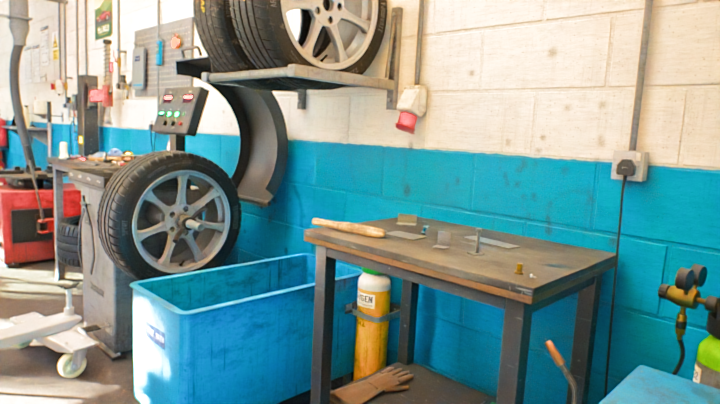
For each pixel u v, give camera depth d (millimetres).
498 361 1906
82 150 4431
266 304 1920
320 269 1700
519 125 1795
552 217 1731
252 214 2986
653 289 1525
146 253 2334
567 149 1683
